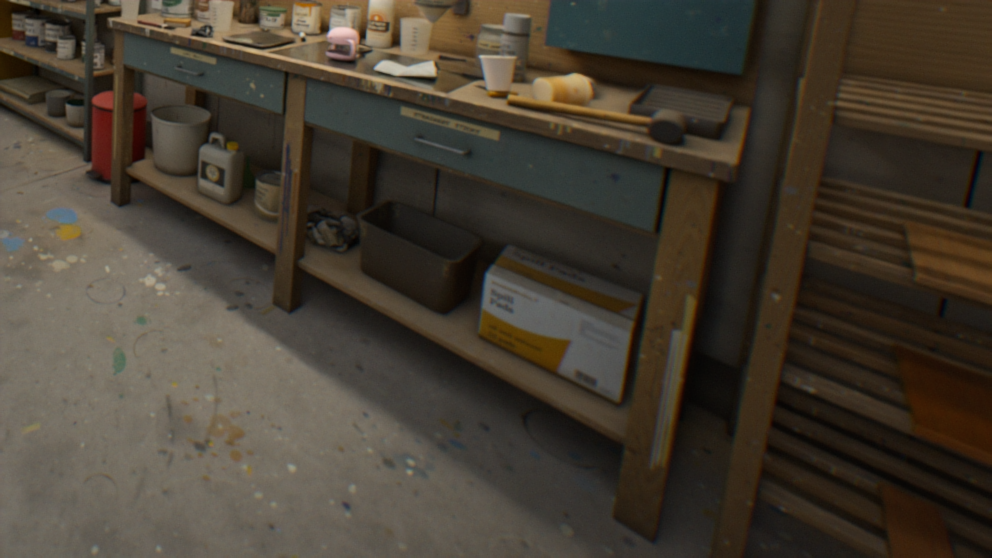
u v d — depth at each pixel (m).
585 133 1.236
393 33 2.126
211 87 2.104
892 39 1.261
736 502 1.122
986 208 1.203
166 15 2.603
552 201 1.324
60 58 3.380
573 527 1.248
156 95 3.217
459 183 2.005
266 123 2.636
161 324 1.847
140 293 2.000
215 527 1.226
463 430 1.484
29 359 1.684
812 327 1.399
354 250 1.976
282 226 1.907
